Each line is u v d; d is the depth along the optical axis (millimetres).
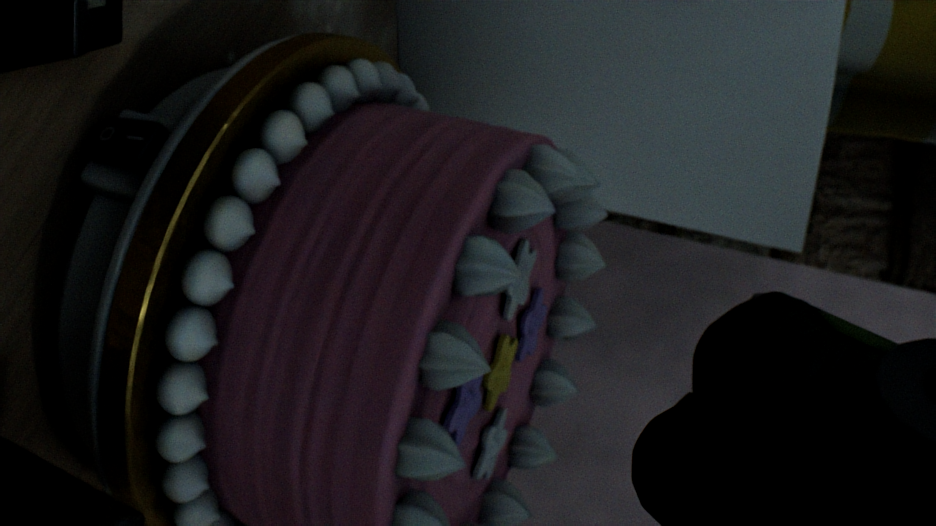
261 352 267
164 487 277
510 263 253
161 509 288
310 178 288
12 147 289
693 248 560
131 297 268
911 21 577
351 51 341
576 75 445
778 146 398
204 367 277
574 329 353
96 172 307
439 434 245
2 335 297
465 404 278
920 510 58
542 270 333
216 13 364
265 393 265
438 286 250
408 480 258
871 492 65
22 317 303
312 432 255
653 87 424
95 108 317
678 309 539
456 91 489
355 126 307
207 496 287
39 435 318
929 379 64
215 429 276
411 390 245
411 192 273
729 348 76
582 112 451
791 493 80
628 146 443
